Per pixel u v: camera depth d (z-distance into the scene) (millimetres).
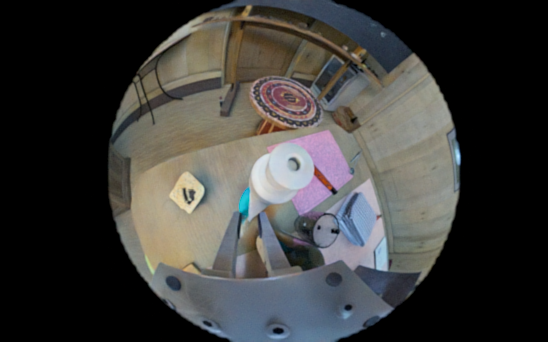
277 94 614
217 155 306
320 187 393
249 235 278
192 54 554
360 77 1046
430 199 788
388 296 105
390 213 1519
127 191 426
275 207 325
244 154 336
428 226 755
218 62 839
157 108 794
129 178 498
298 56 1125
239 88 1285
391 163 1390
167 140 810
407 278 109
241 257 251
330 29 674
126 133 498
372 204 489
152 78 412
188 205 210
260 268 257
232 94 1079
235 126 1120
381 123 1355
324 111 1743
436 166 665
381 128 1384
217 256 55
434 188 719
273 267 55
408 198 1184
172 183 236
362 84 1202
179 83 753
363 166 537
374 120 1441
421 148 873
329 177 420
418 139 885
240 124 1146
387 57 470
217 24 347
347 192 441
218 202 274
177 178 246
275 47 967
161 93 675
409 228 1140
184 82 788
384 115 1262
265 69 1274
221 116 1093
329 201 396
